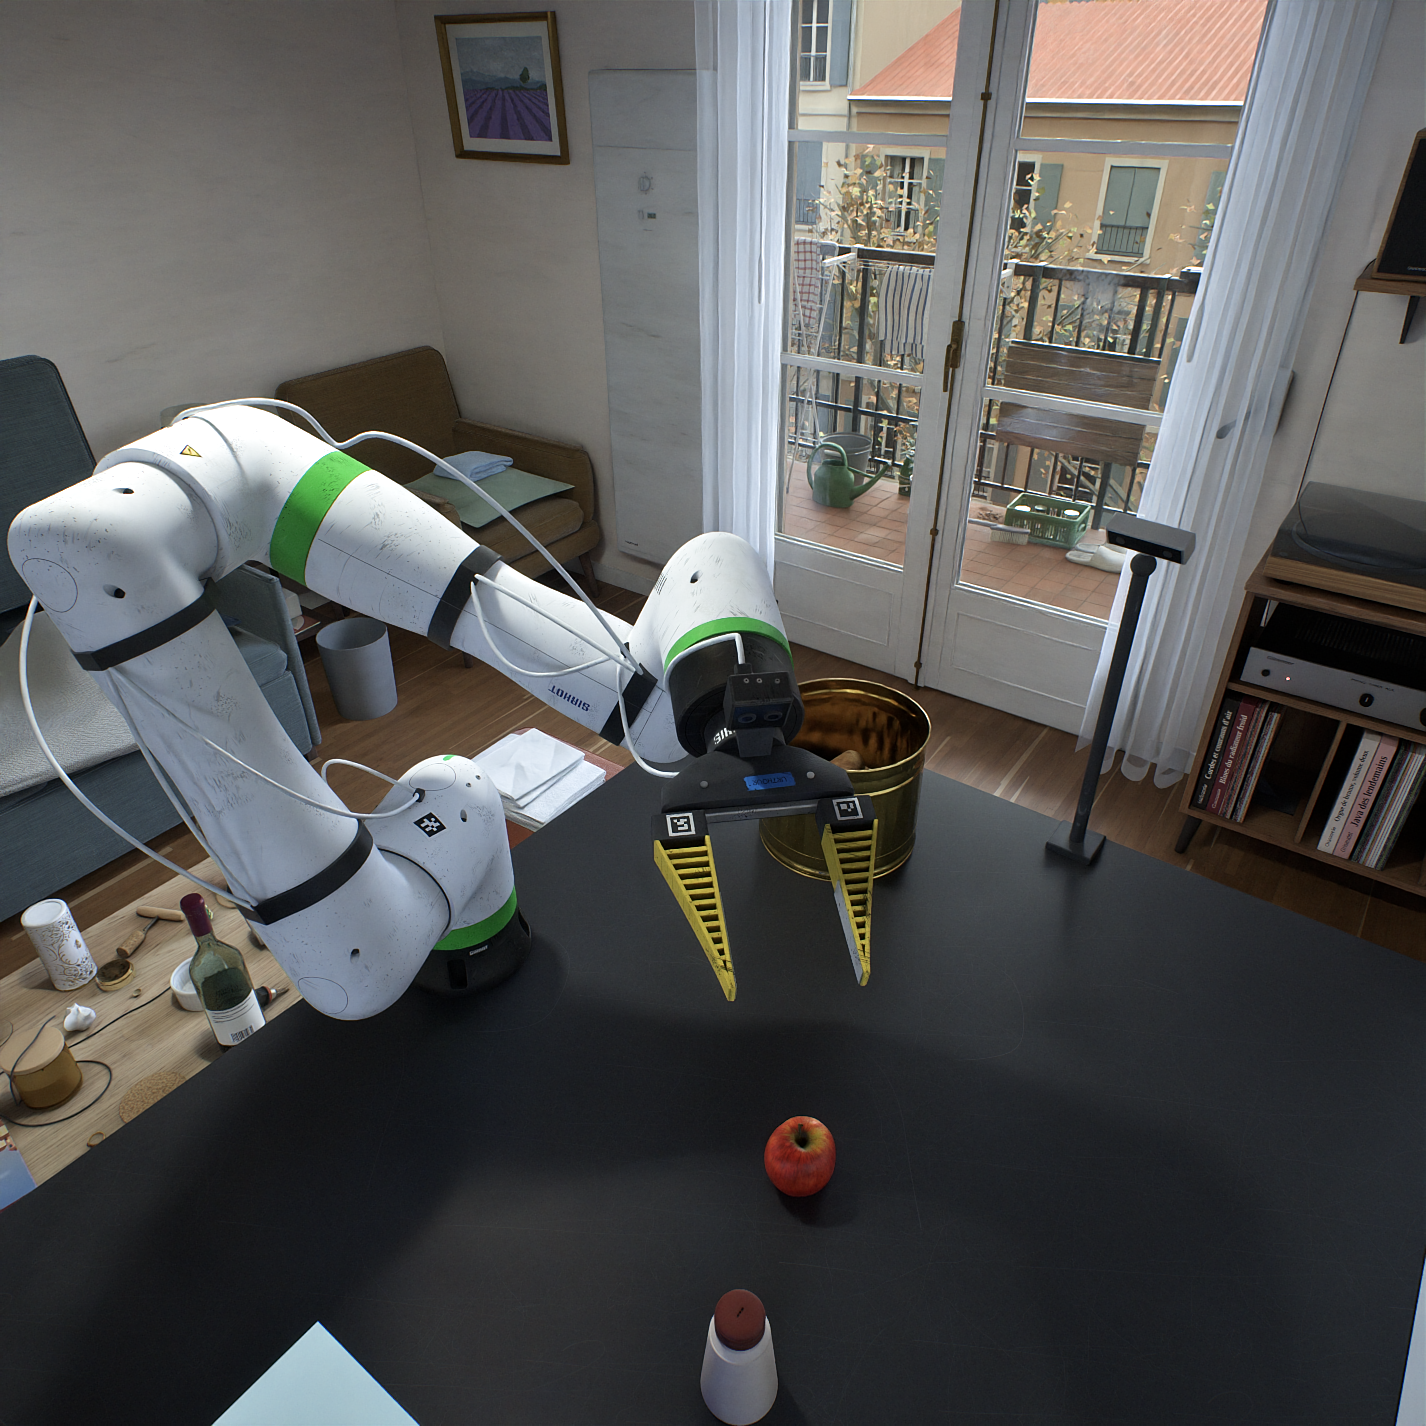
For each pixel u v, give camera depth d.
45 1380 0.820
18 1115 1.508
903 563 3.155
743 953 1.203
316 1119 1.019
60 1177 0.968
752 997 1.146
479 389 3.934
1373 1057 1.072
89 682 2.431
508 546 3.338
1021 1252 0.901
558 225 3.359
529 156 3.280
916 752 1.236
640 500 3.558
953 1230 0.918
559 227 3.360
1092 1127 1.005
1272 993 1.145
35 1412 0.800
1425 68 1.967
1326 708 2.233
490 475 3.443
